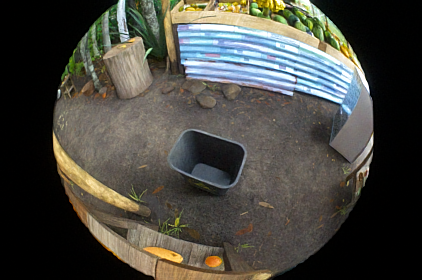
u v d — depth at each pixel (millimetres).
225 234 846
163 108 1526
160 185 1067
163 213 934
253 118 1416
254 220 896
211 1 1271
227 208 963
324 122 1371
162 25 1349
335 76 1235
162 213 934
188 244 557
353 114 788
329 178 1002
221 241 814
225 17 1178
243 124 1379
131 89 1593
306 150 1193
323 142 1226
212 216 931
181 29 1329
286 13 1132
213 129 1356
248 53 1425
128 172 1119
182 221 907
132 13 1430
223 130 1347
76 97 1912
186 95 1625
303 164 1118
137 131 1366
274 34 1186
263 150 1220
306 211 873
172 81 1792
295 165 1120
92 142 1296
